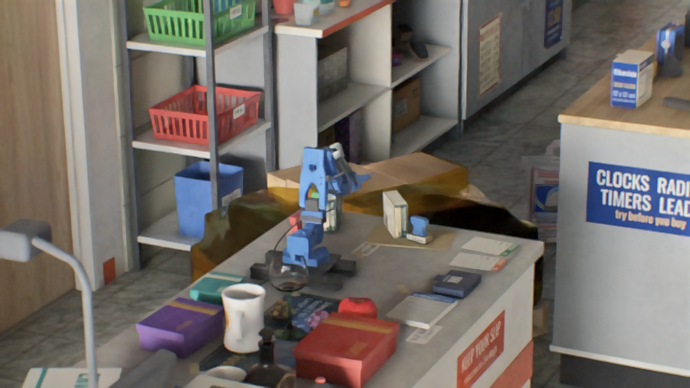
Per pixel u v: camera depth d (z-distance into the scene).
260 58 6.244
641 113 4.922
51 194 5.773
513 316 3.838
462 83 7.609
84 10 5.660
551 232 6.360
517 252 3.843
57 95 5.721
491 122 7.932
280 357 3.307
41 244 2.689
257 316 3.314
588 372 5.176
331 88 6.728
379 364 3.249
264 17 6.074
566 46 9.009
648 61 5.007
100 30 5.768
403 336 3.400
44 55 5.616
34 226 2.732
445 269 3.747
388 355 3.291
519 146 7.571
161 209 6.318
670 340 4.996
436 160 5.479
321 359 3.178
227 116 5.940
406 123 7.499
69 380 2.946
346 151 6.872
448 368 3.475
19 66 5.495
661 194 4.856
